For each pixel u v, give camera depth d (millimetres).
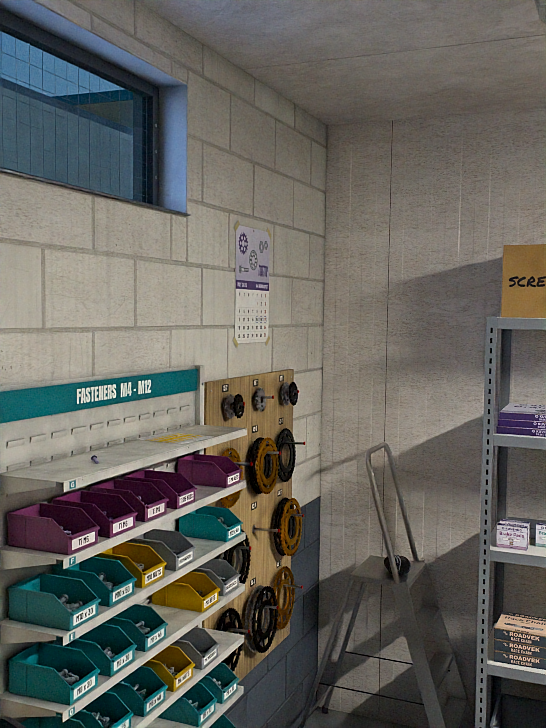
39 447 1953
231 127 2861
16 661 1852
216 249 2791
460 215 3553
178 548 2323
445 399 3618
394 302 3682
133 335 2339
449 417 3616
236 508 2965
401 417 3701
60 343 2037
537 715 3450
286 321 3398
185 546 2314
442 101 3316
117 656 1967
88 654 1968
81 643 1974
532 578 3518
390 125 3648
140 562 2190
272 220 3220
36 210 1937
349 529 3825
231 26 2486
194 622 2317
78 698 1835
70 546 1787
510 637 3159
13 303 1876
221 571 2619
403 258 3657
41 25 2067
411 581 3354
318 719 3808
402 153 3633
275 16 2397
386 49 2679
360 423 3774
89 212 2126
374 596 3795
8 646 1884
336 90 3172
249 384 3027
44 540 1806
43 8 1952
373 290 3716
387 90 3163
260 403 3059
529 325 3032
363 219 3716
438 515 3659
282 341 3364
